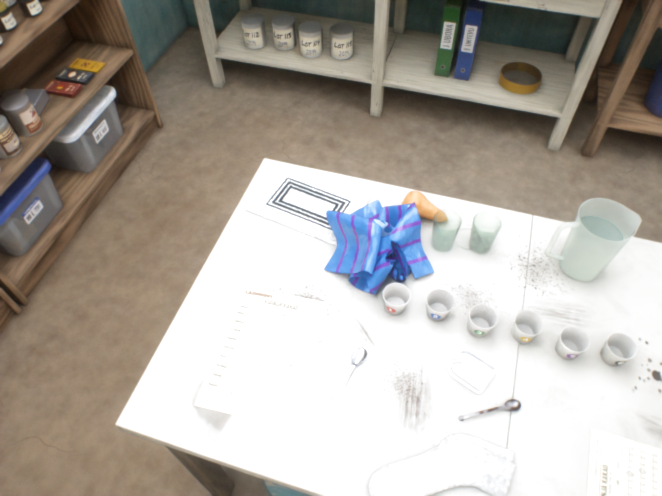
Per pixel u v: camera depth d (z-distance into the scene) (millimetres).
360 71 2637
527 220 1326
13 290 1993
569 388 1055
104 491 1652
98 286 2131
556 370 1080
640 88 2528
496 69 2633
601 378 1067
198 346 1126
